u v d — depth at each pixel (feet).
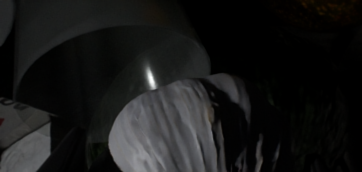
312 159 0.447
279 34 1.347
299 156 1.307
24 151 1.861
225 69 1.239
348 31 1.652
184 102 0.423
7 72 1.460
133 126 0.419
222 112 0.421
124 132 0.423
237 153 0.413
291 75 1.276
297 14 1.189
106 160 0.448
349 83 1.904
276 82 1.248
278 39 1.327
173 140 0.407
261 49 1.274
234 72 1.237
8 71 1.458
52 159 0.410
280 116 0.454
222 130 0.412
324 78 1.332
